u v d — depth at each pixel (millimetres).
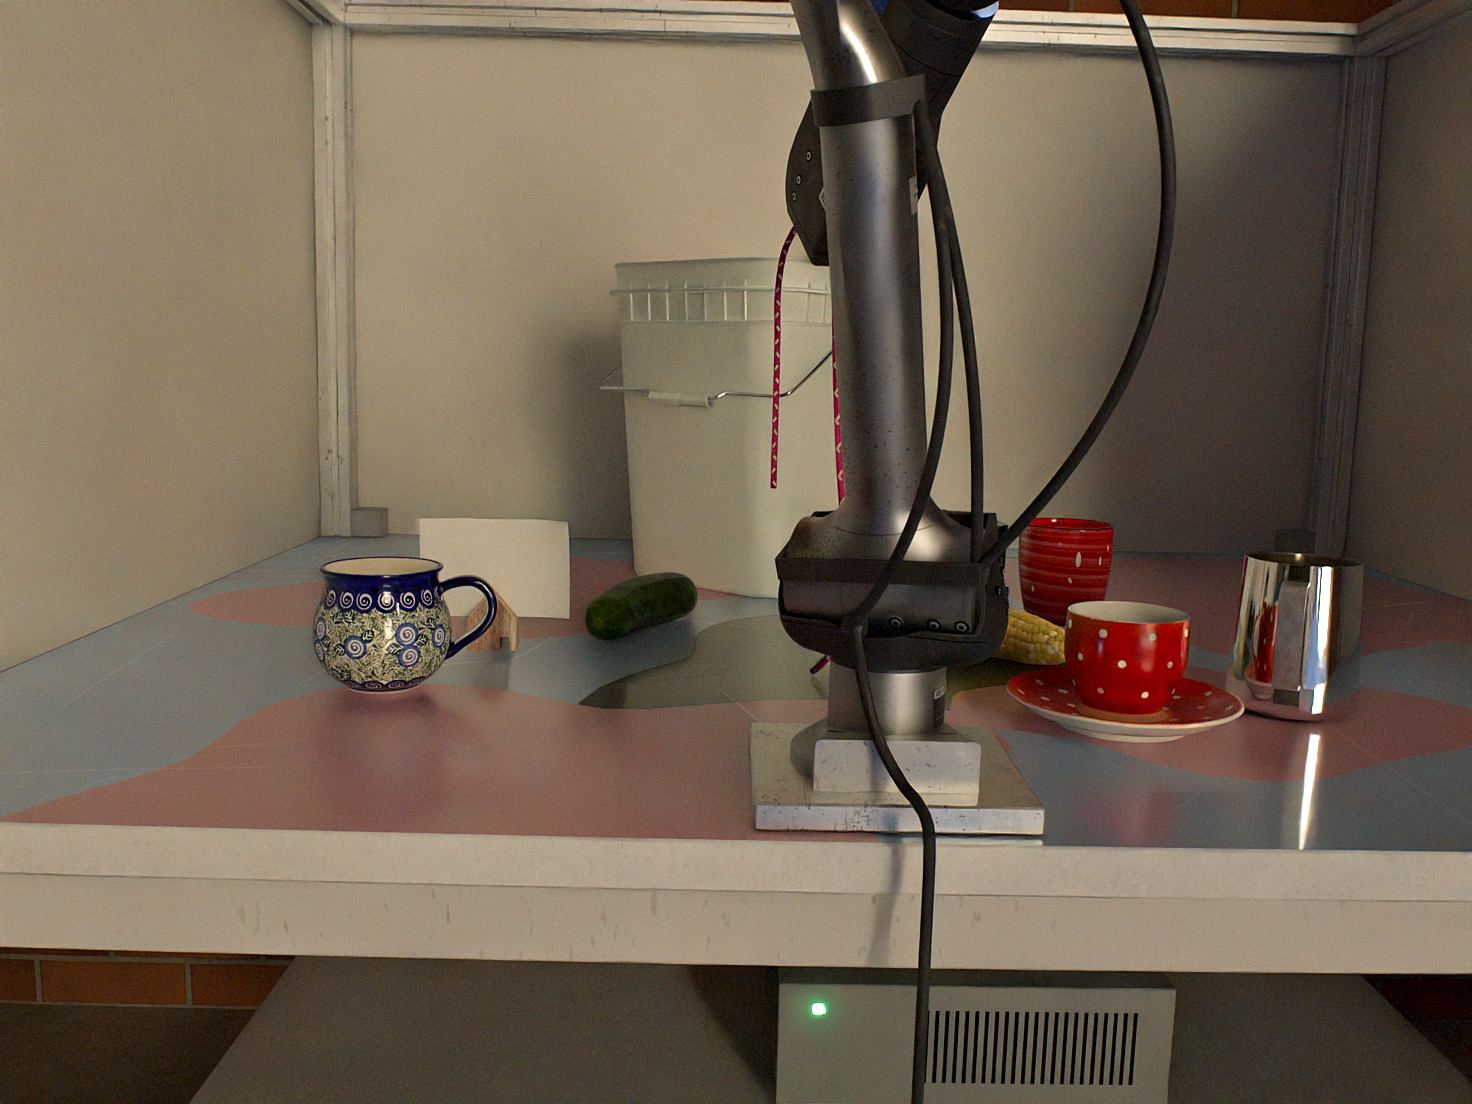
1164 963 671
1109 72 1655
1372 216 1645
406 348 1695
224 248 1343
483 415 1708
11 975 1905
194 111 1257
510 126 1656
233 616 1164
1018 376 1709
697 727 848
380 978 1540
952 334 583
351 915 663
